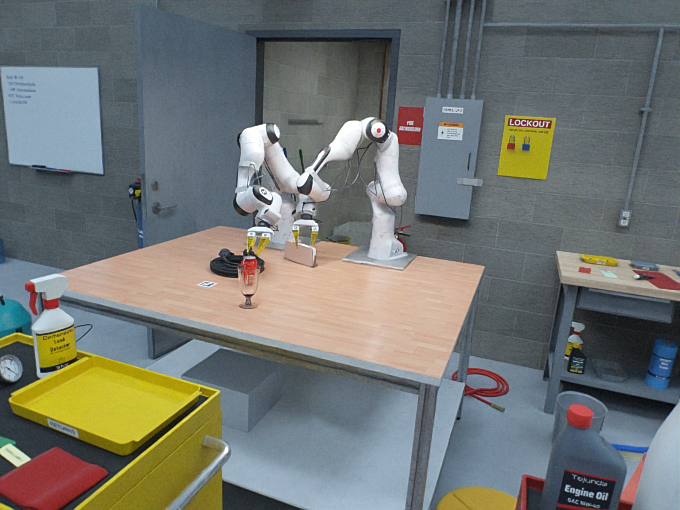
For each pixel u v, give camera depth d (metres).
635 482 2.319
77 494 0.827
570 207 3.101
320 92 5.188
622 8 2.772
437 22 3.137
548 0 2.893
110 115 4.217
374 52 6.052
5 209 4.950
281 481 1.870
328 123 5.518
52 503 0.794
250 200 2.176
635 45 2.790
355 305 1.900
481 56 3.091
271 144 2.436
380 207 2.507
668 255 2.964
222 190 3.530
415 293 2.079
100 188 4.437
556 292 3.244
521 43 2.995
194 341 2.974
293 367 2.740
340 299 1.954
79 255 4.716
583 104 2.950
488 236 3.321
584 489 0.795
